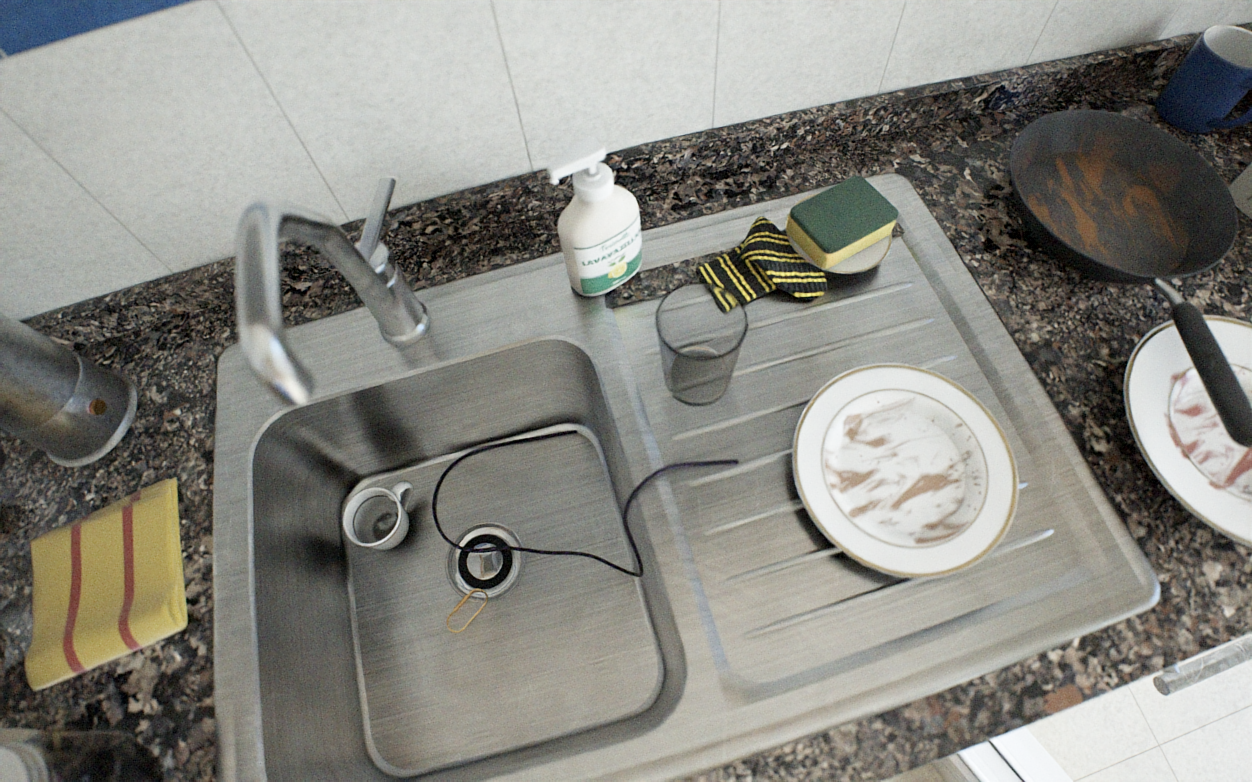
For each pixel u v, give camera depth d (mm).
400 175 631
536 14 524
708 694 479
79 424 573
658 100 638
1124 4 670
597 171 540
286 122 543
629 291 654
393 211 660
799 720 465
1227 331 554
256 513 576
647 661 651
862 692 471
